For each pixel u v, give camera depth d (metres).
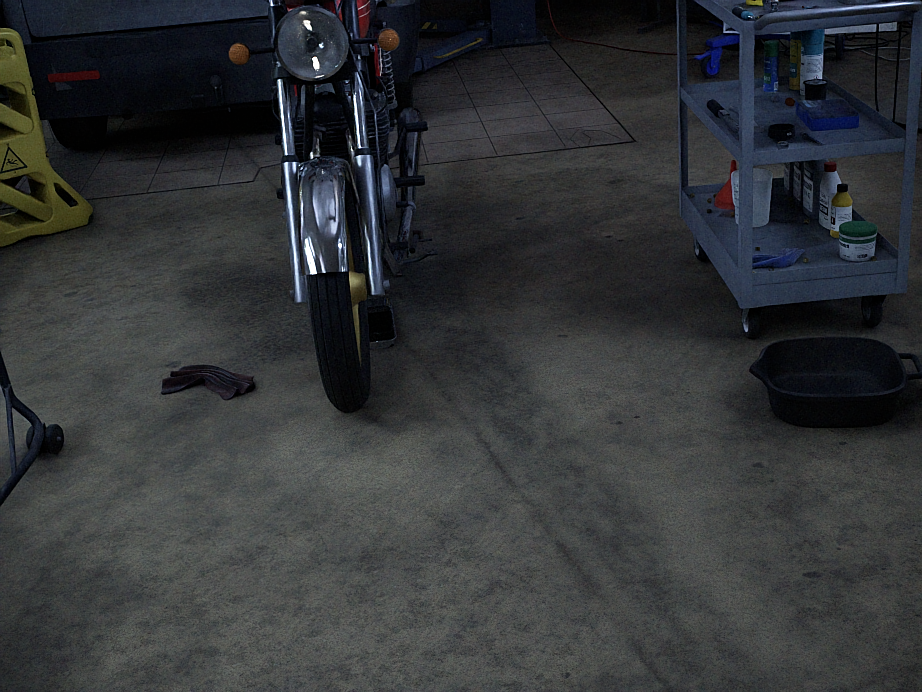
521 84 6.590
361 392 3.104
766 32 3.066
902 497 2.701
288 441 3.168
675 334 3.565
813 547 2.560
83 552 2.772
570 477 2.893
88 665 2.403
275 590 2.578
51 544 2.813
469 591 2.519
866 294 3.369
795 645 2.285
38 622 2.545
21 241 4.851
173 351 3.751
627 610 2.420
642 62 6.838
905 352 3.339
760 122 3.554
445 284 4.066
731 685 2.201
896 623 2.318
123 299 4.184
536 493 2.841
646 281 3.947
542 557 2.607
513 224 4.553
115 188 5.417
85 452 3.205
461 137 5.714
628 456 2.958
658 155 5.198
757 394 3.190
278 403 3.371
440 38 7.956
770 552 2.556
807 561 2.517
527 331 3.669
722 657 2.271
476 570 2.584
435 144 5.641
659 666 2.263
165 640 2.455
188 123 6.407
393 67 5.591
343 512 2.835
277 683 2.308
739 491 2.777
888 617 2.336
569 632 2.373
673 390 3.249
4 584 2.682
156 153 5.907
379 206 3.739
